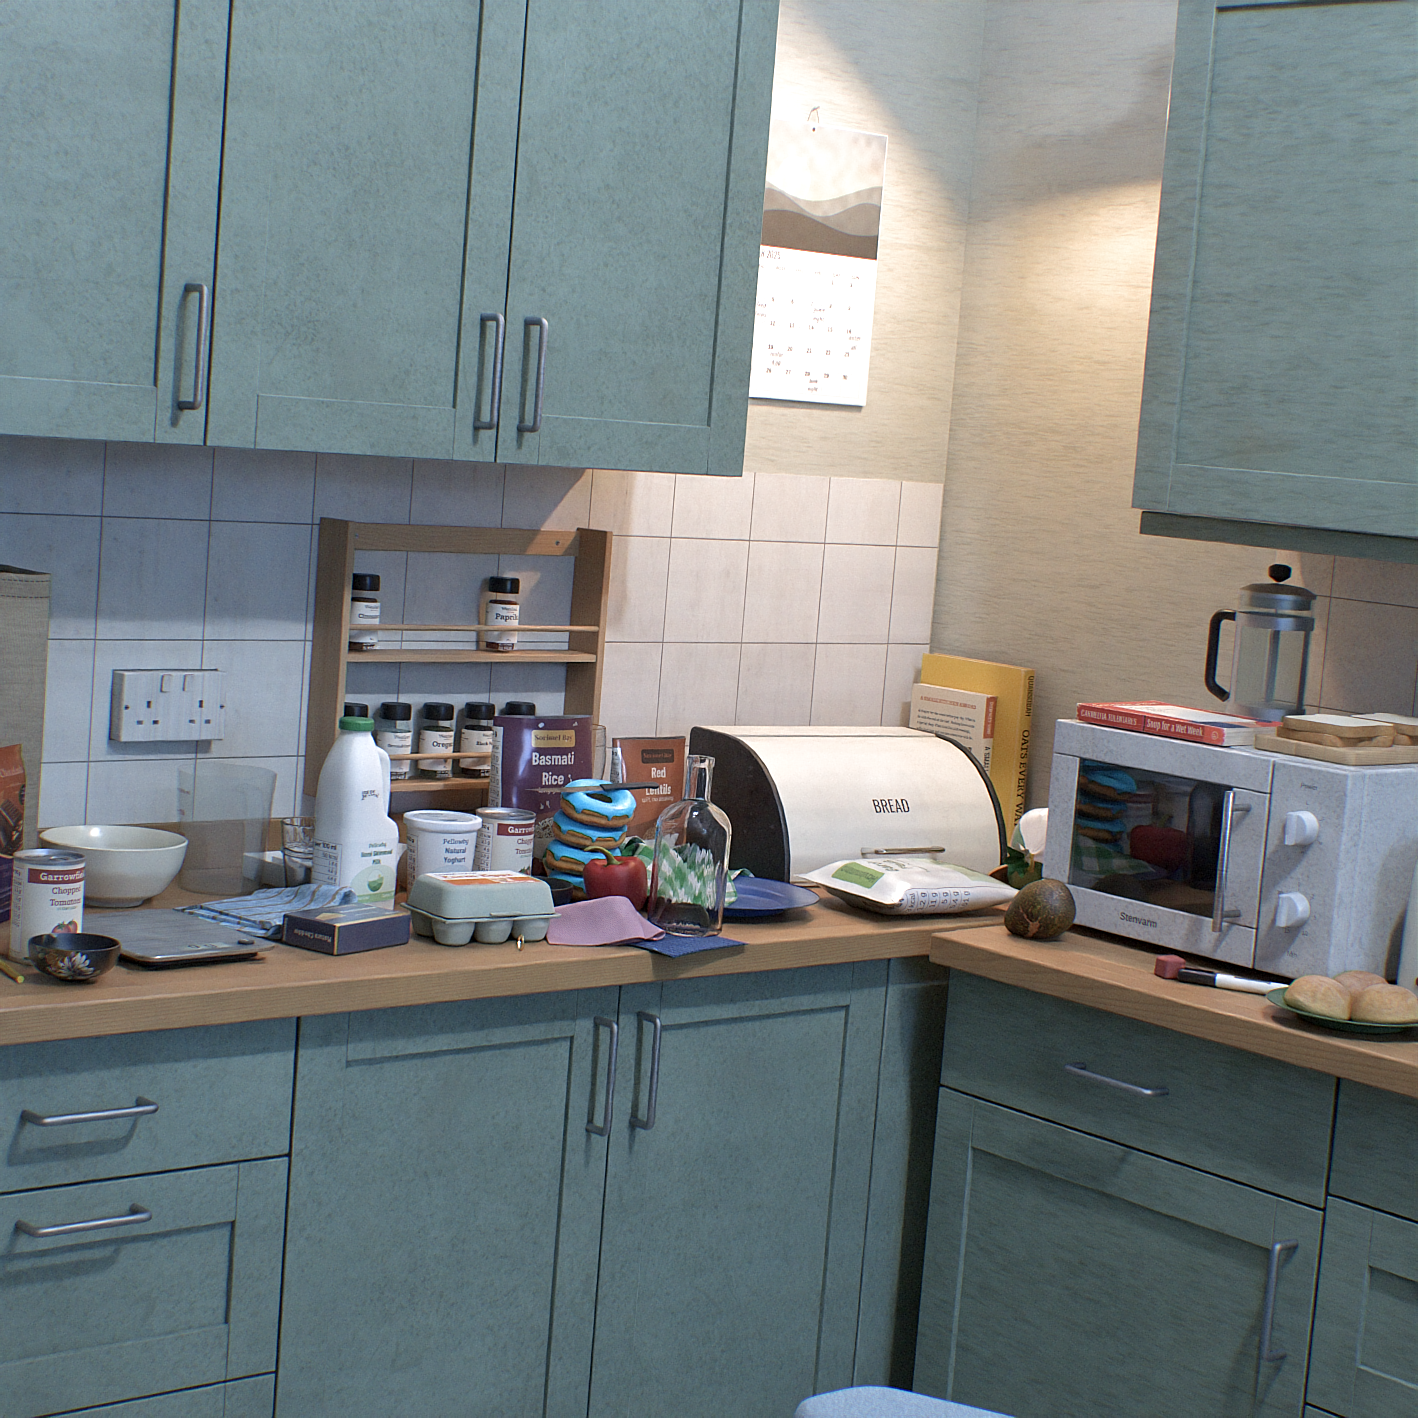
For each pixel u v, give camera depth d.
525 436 3.378
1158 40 3.985
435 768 3.687
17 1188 2.768
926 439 4.279
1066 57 4.117
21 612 3.101
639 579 3.935
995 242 4.230
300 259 3.148
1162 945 3.434
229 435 3.110
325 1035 2.986
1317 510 3.394
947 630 4.316
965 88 4.233
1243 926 3.341
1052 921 3.451
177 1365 2.919
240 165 3.073
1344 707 3.748
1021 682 4.129
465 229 3.287
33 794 3.143
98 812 3.422
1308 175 3.407
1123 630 4.048
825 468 4.149
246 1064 2.925
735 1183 3.425
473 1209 3.161
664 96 3.457
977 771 3.953
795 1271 3.514
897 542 4.258
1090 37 4.081
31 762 3.135
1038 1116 3.416
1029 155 4.175
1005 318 4.216
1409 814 3.304
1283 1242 3.096
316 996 2.926
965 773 3.938
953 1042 3.509
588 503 3.857
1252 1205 3.157
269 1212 2.969
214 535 3.477
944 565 4.319
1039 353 4.165
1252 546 3.498
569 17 3.347
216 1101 2.907
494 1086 3.157
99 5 2.946
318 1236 3.015
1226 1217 3.185
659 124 3.458
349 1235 3.052
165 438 3.058
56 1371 2.825
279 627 3.557
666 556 3.961
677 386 3.533
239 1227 2.947
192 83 3.021
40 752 3.145
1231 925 3.352
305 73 3.120
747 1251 3.454
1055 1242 3.394
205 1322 2.945
